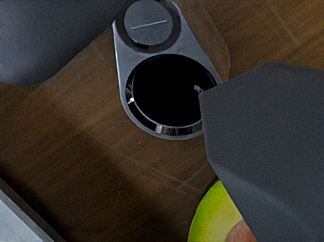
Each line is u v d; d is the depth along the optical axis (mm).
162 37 202
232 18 221
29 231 242
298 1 215
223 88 105
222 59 215
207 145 90
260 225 84
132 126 247
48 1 198
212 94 105
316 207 66
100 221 270
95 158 256
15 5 200
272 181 74
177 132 218
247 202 82
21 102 250
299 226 67
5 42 207
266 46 224
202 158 249
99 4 196
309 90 89
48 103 248
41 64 209
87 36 202
